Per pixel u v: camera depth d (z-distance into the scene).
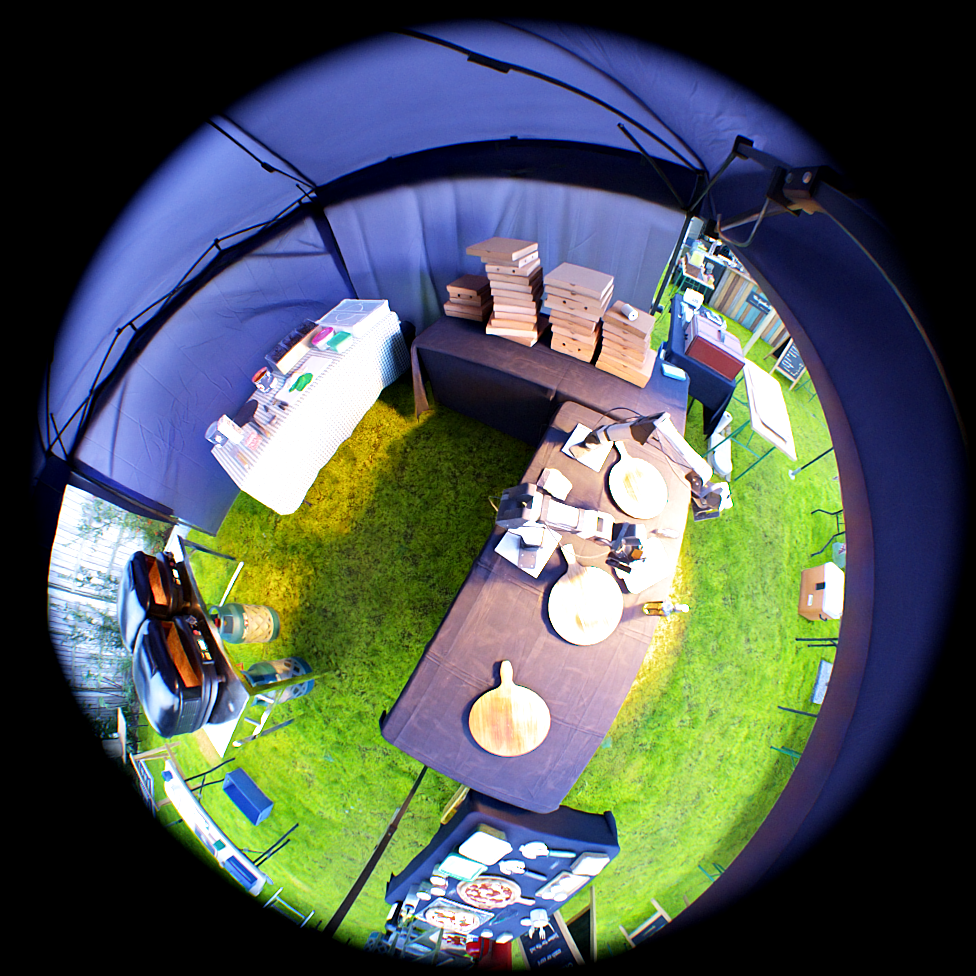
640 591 0.925
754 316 2.864
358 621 1.541
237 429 1.263
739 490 1.875
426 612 1.585
